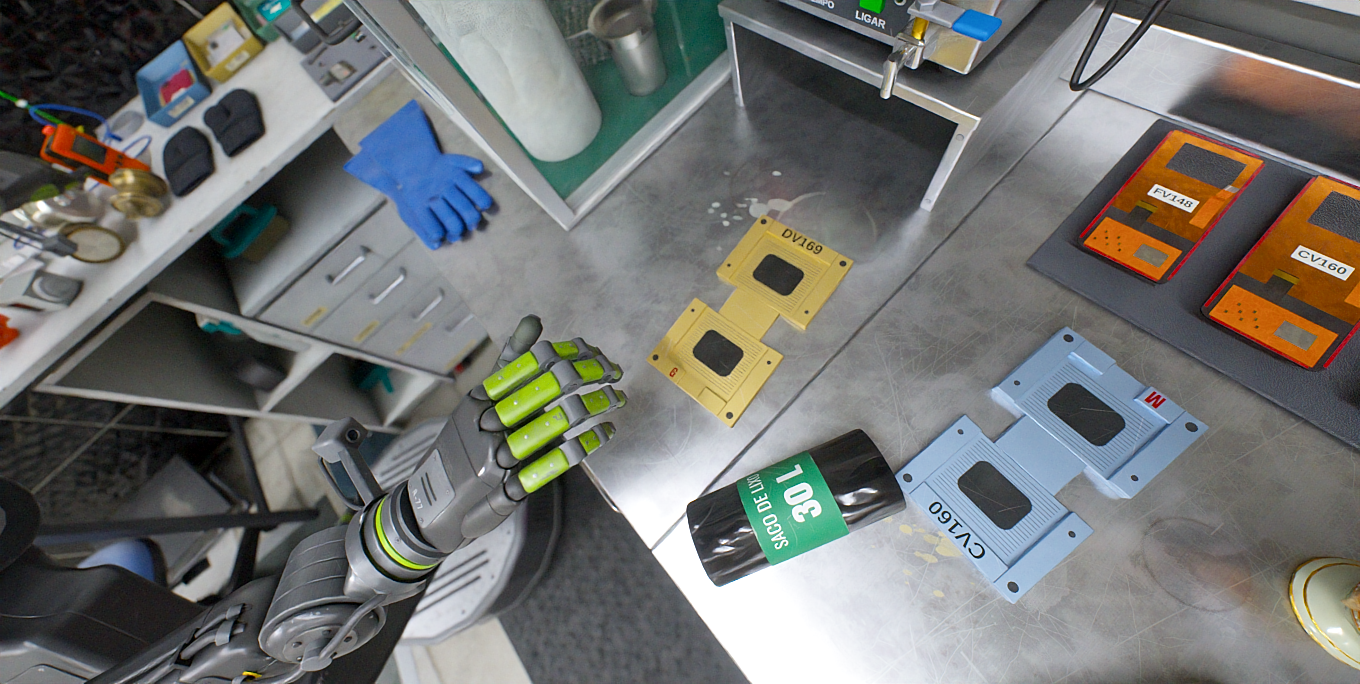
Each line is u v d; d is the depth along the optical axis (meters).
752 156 0.495
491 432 0.252
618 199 0.520
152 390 0.901
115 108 0.973
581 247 0.508
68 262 0.791
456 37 0.398
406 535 0.269
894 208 0.429
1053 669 0.284
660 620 1.080
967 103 0.313
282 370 1.087
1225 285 0.318
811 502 0.298
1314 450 0.291
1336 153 0.334
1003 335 0.363
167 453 1.533
